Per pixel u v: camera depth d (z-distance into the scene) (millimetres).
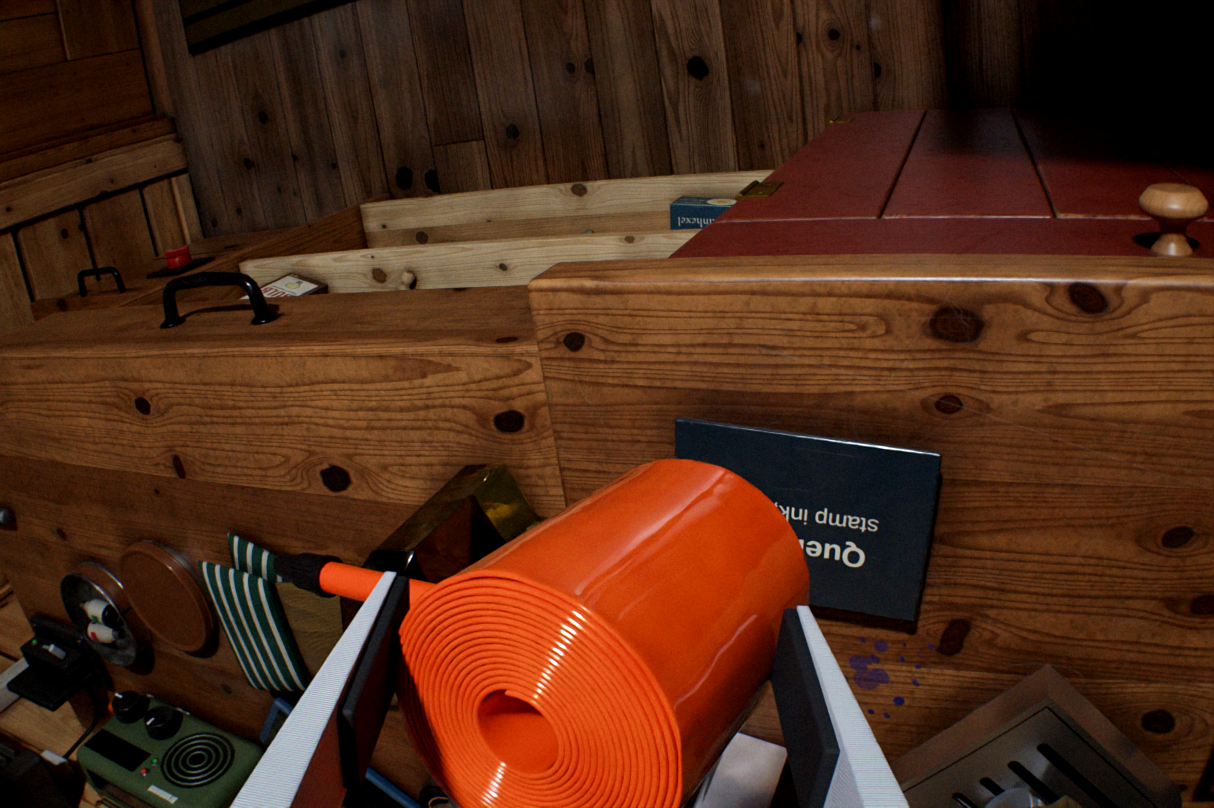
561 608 102
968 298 300
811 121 1108
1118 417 294
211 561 640
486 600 107
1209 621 308
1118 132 710
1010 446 315
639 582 110
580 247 908
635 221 1166
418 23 1254
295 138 1422
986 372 308
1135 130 716
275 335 549
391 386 497
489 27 1217
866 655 378
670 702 100
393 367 491
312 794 88
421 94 1303
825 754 98
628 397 370
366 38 1296
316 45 1333
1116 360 287
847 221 479
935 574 349
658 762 100
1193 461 288
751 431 337
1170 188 342
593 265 375
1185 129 709
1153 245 361
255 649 612
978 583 343
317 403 525
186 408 578
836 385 333
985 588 343
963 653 359
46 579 782
